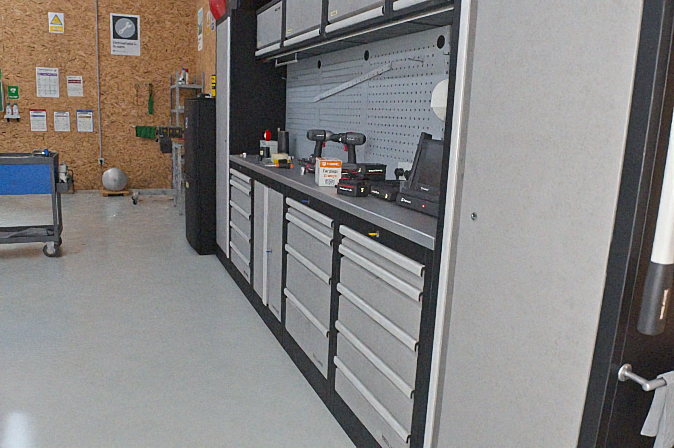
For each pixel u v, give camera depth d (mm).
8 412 2124
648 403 1030
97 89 7697
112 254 4527
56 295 3489
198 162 4442
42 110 7458
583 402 1012
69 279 3824
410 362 1620
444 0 1669
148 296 3561
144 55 7859
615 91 917
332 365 2214
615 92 917
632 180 895
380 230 1766
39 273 3924
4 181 4048
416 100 2309
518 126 1147
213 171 4506
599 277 967
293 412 2253
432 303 1494
